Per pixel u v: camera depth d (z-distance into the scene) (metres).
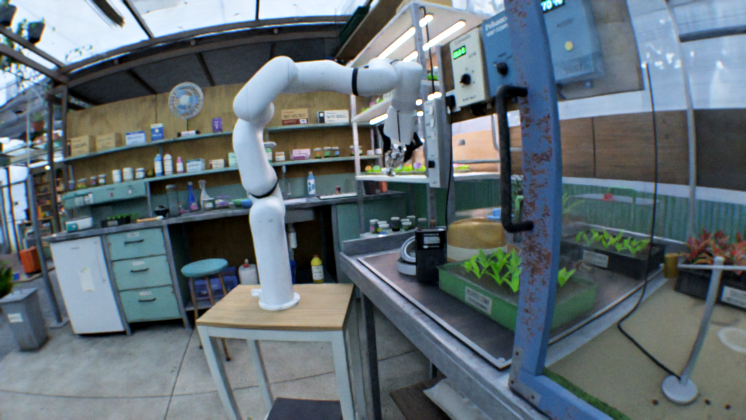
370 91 0.760
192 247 2.661
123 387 1.330
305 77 0.760
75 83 2.063
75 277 1.749
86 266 1.781
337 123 2.737
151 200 2.420
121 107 2.233
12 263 4.171
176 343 1.910
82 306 1.786
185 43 2.470
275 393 1.451
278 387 1.503
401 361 1.707
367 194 2.562
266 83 0.697
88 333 1.884
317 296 0.943
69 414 0.973
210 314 0.824
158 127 2.277
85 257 1.772
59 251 1.676
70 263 1.724
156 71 2.884
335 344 0.759
